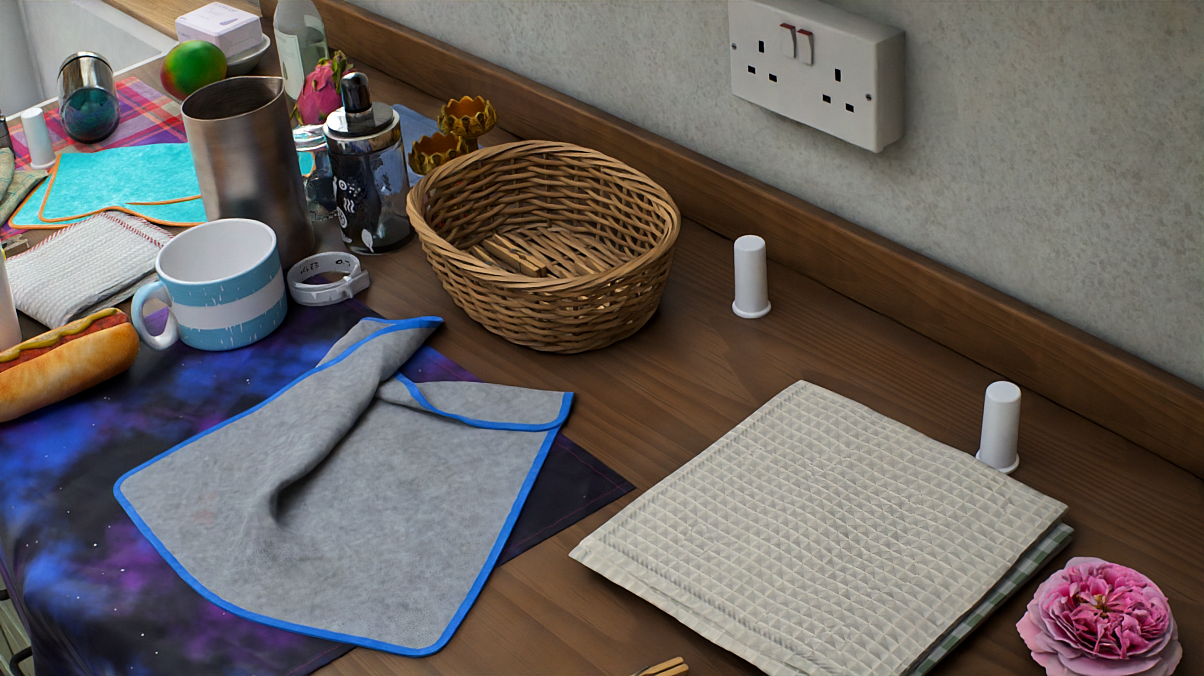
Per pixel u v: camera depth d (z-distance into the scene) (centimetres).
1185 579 92.9
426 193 127.7
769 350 117.2
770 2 112.8
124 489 108.3
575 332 116.2
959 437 106.8
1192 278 96.5
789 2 112.9
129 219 140.6
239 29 166.1
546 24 141.2
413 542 101.5
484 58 152.0
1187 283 97.0
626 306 116.8
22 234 142.7
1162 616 85.1
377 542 101.8
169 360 122.2
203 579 99.7
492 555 100.0
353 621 95.6
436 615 95.8
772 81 115.5
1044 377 108.7
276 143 127.0
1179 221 95.4
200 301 119.1
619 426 110.9
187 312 120.2
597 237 130.7
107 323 119.3
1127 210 98.5
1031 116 101.7
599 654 92.4
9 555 106.9
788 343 117.8
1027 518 96.2
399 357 117.6
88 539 104.2
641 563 95.9
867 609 90.5
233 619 96.7
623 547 97.2
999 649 89.8
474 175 130.8
